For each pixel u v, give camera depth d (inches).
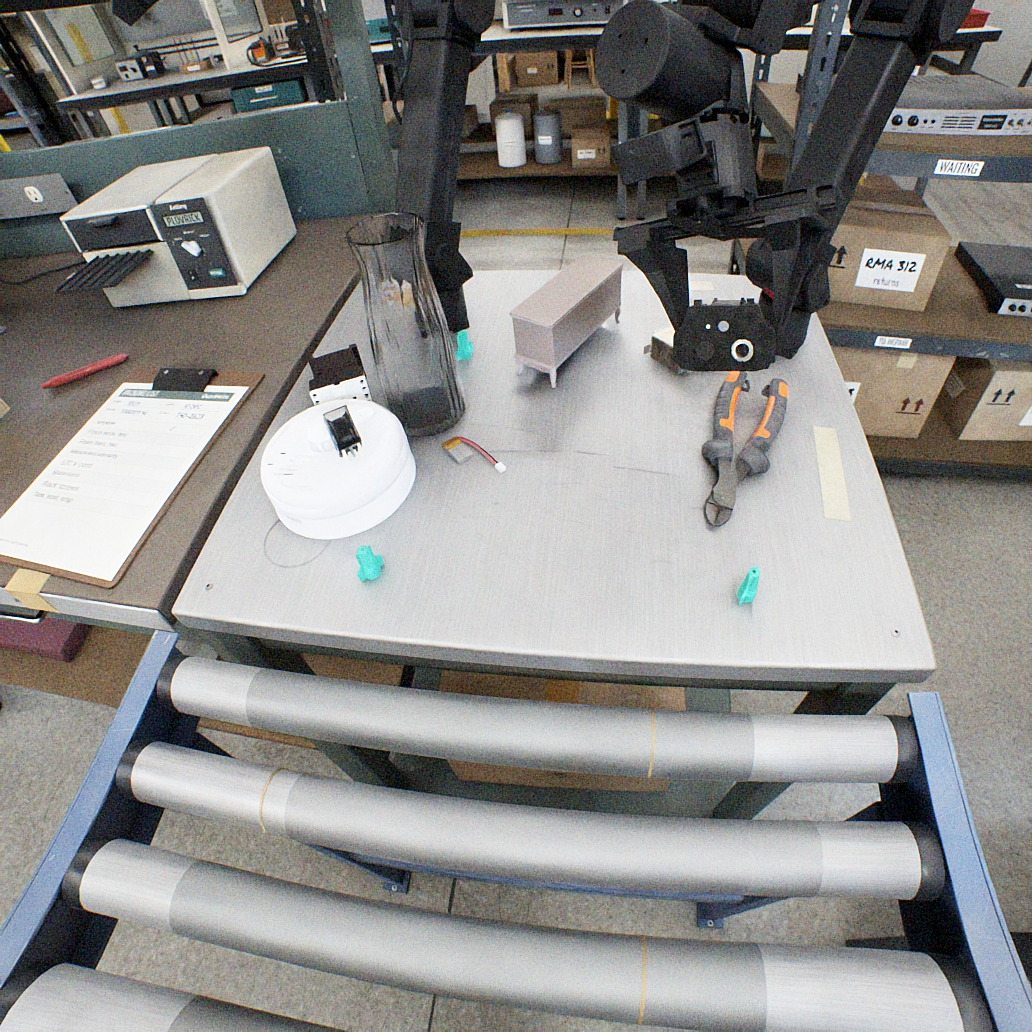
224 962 38.31
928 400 59.17
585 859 13.28
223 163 31.75
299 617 18.32
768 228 13.73
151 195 29.45
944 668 49.20
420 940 12.20
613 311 26.54
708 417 22.93
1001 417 59.64
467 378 25.63
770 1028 10.76
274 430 24.49
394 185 38.48
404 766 40.03
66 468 23.90
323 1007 36.31
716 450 20.70
